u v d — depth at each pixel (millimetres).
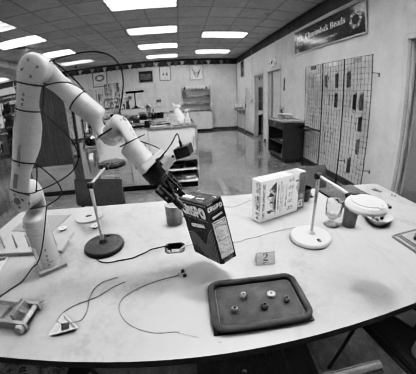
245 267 855
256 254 858
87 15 3664
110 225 1172
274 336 575
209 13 4277
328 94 3873
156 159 726
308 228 1039
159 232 1104
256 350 550
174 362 528
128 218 1242
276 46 5685
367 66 2834
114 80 9433
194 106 10292
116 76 9388
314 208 950
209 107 10391
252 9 4071
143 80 9602
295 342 562
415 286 668
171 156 762
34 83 584
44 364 490
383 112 2706
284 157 5027
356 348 1184
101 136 736
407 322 807
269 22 4850
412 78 2255
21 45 4504
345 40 3159
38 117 642
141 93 9791
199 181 4106
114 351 535
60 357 499
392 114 2562
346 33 3079
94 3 3226
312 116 4514
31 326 577
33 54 553
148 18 4318
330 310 636
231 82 10134
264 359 765
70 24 3938
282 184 1159
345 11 2975
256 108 8123
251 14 4357
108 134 734
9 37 3811
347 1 2893
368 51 2752
